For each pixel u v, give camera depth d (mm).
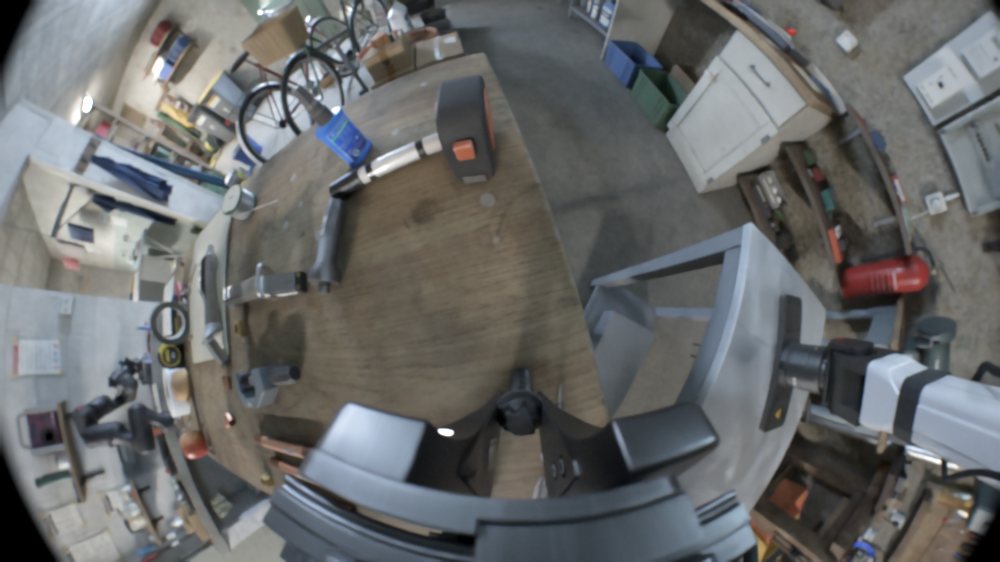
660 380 840
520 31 1398
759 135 478
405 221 181
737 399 148
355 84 1368
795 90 245
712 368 169
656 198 1019
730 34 528
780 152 565
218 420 129
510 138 193
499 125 197
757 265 178
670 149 1082
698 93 683
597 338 695
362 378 155
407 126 204
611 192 1032
